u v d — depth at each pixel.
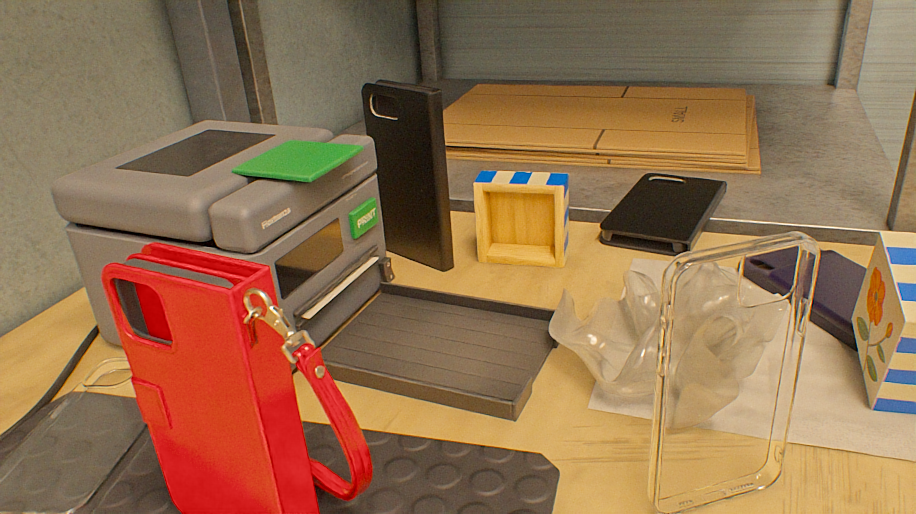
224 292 0.302
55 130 0.643
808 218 0.715
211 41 0.741
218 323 0.313
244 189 0.485
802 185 0.792
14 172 0.610
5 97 0.596
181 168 0.519
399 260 0.686
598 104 1.041
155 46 0.743
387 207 0.678
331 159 0.510
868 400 0.462
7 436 0.477
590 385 0.495
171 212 0.474
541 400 0.483
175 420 0.364
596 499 0.402
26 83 0.612
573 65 1.299
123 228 0.504
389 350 0.541
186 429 0.363
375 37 1.192
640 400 0.476
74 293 0.665
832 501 0.391
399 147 0.634
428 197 0.632
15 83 0.603
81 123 0.668
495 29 1.318
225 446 0.353
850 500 0.391
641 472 0.419
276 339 0.331
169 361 0.343
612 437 0.447
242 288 0.306
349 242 0.567
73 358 0.555
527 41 1.308
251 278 0.310
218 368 0.327
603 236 0.690
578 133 0.922
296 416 0.353
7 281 0.614
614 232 0.677
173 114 0.776
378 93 0.627
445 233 0.643
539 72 1.325
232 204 0.462
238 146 0.560
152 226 0.488
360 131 1.087
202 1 0.723
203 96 0.769
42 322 0.620
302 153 0.526
